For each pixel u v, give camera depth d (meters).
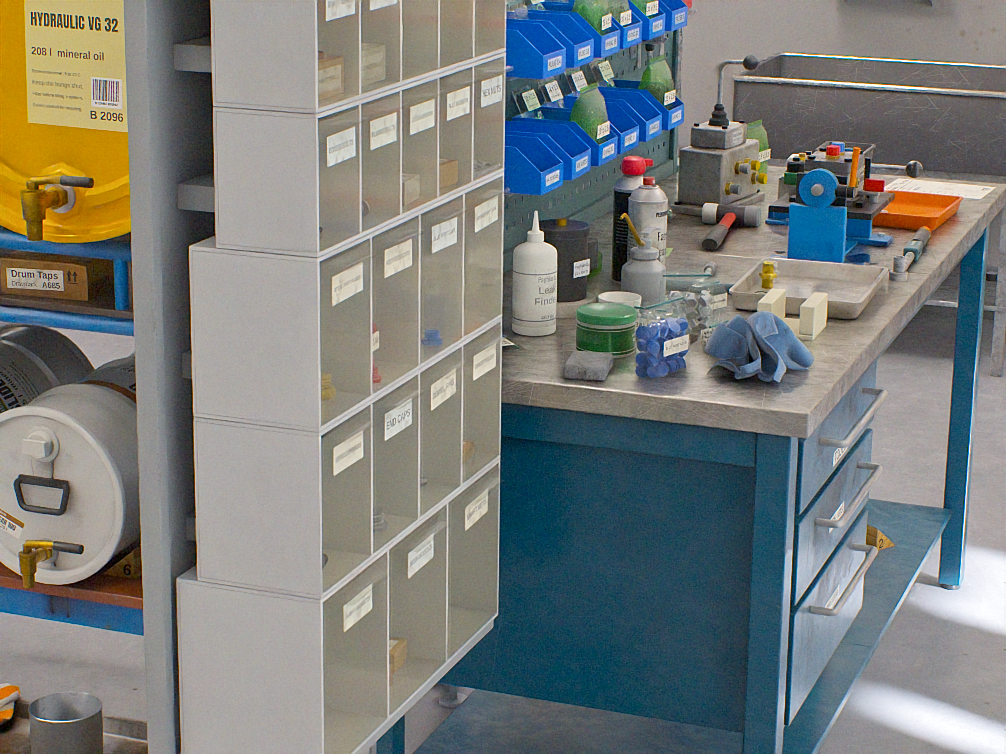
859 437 3.631
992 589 4.928
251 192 2.534
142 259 2.586
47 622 4.669
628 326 3.321
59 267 3.448
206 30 2.650
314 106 2.479
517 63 3.506
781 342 3.254
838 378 3.235
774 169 4.861
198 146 2.662
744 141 4.429
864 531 3.711
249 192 2.535
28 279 3.468
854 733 4.192
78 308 3.418
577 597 3.350
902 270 3.839
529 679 3.414
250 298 2.569
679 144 7.530
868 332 3.494
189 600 2.703
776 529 3.153
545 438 3.251
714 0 7.364
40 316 3.445
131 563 3.557
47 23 3.244
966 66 6.964
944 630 4.693
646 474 3.260
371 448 2.732
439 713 4.254
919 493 5.565
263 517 2.637
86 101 3.254
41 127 3.292
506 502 3.352
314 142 2.490
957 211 4.437
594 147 3.795
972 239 4.317
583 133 3.796
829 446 3.280
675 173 4.799
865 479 3.668
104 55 3.224
